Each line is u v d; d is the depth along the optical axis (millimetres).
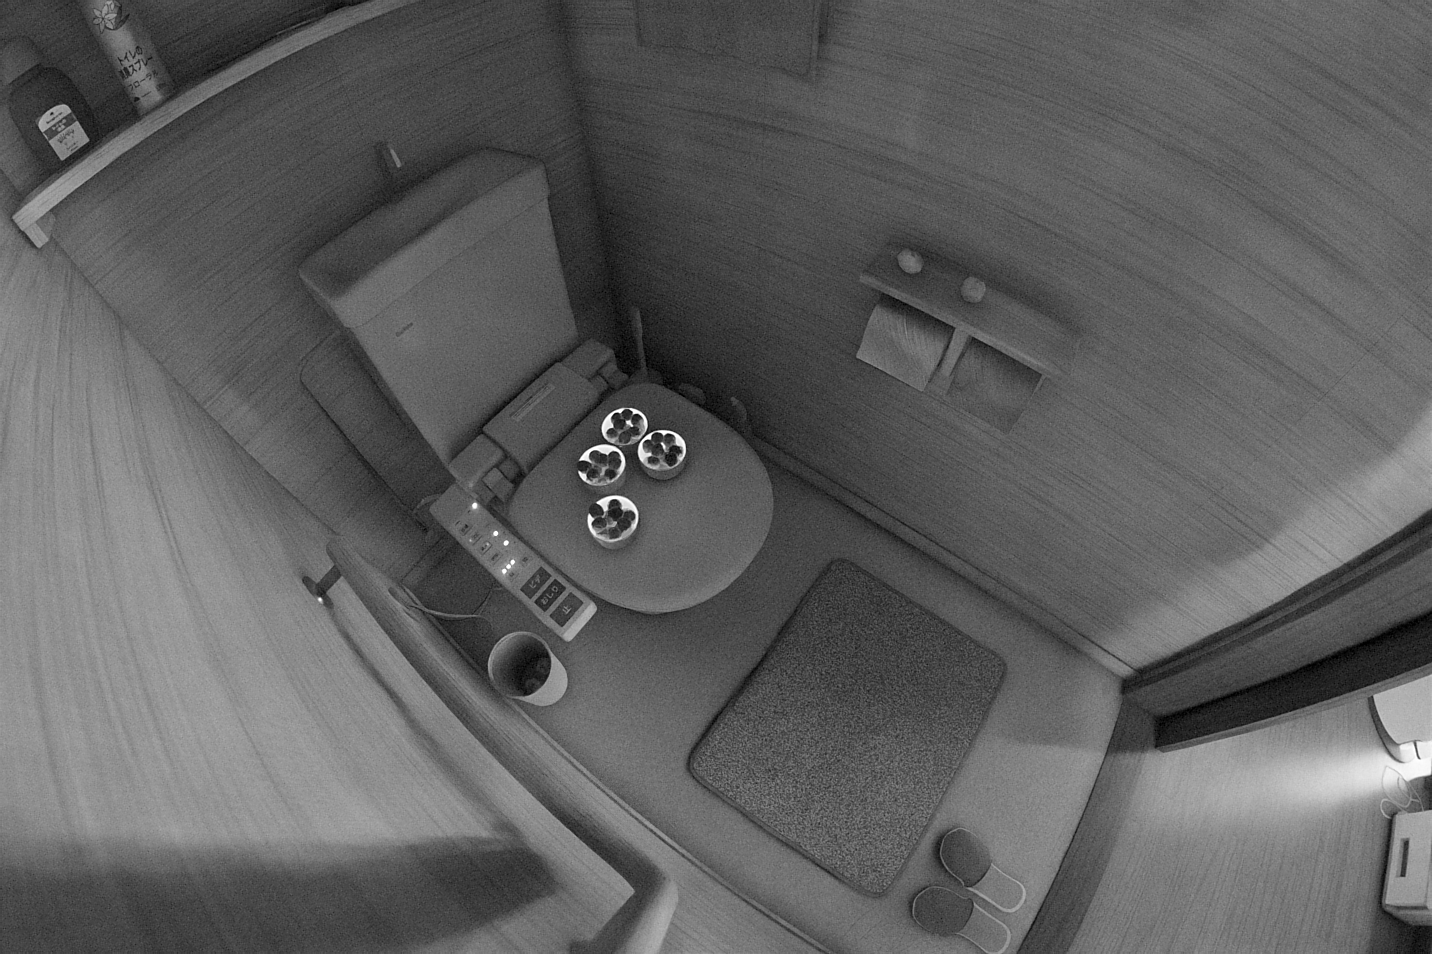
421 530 1114
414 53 625
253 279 615
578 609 774
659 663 1159
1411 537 383
